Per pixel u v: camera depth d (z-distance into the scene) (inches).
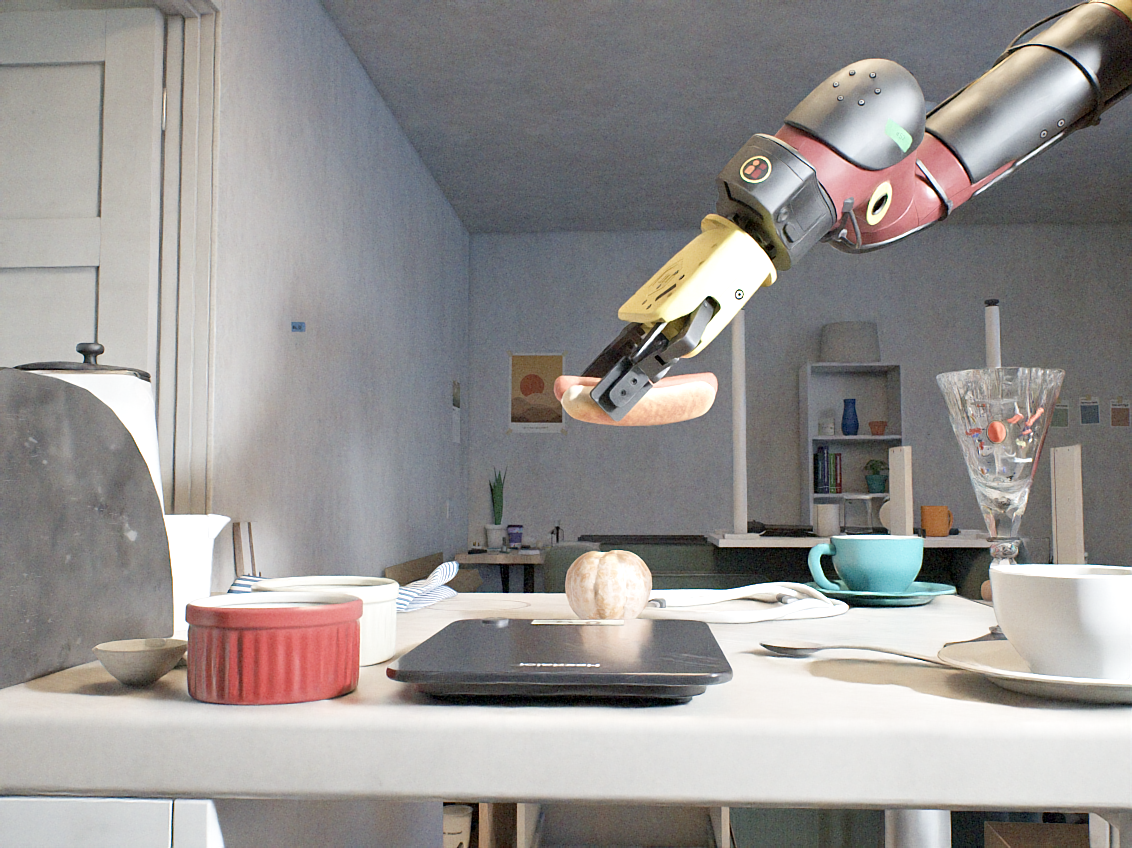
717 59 132.55
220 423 86.54
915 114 32.24
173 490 84.72
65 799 19.45
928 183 37.10
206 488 84.83
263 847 22.00
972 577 123.80
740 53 130.77
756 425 213.70
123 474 26.88
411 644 28.35
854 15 120.47
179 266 85.86
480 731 18.99
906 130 32.15
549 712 19.41
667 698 20.34
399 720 19.17
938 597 41.13
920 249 213.81
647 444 214.87
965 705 19.99
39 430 23.11
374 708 19.81
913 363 212.47
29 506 22.71
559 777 18.85
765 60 132.89
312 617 20.35
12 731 19.54
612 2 117.19
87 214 85.37
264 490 98.23
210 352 85.49
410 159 162.94
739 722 18.81
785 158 30.82
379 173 143.13
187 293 85.19
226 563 89.05
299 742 19.18
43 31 86.02
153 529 28.53
